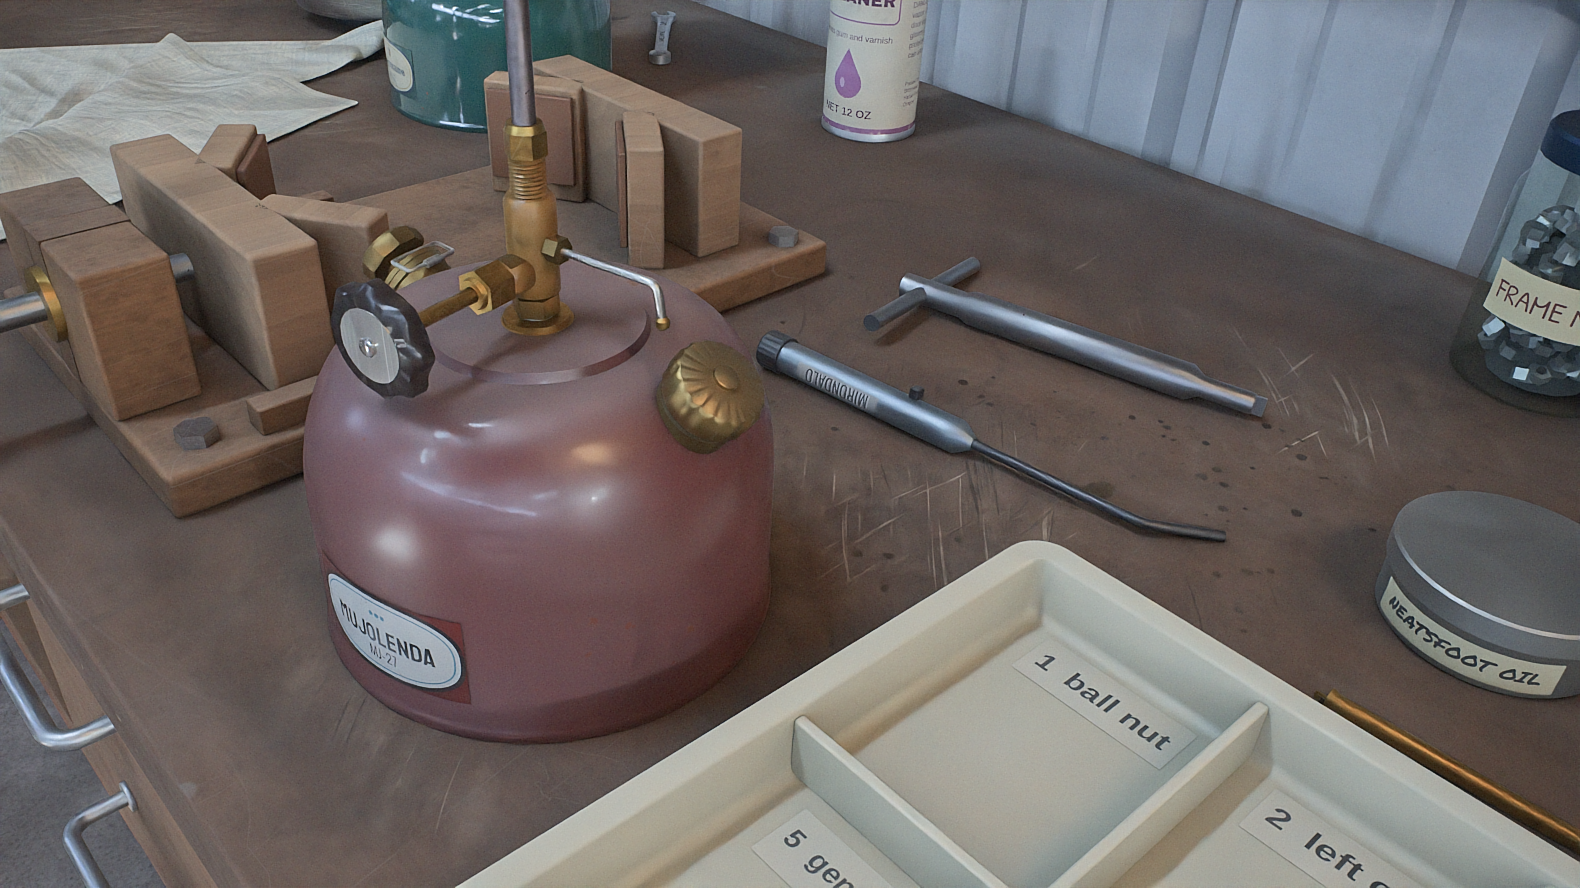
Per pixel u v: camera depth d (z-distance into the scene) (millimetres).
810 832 366
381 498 359
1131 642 421
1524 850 341
